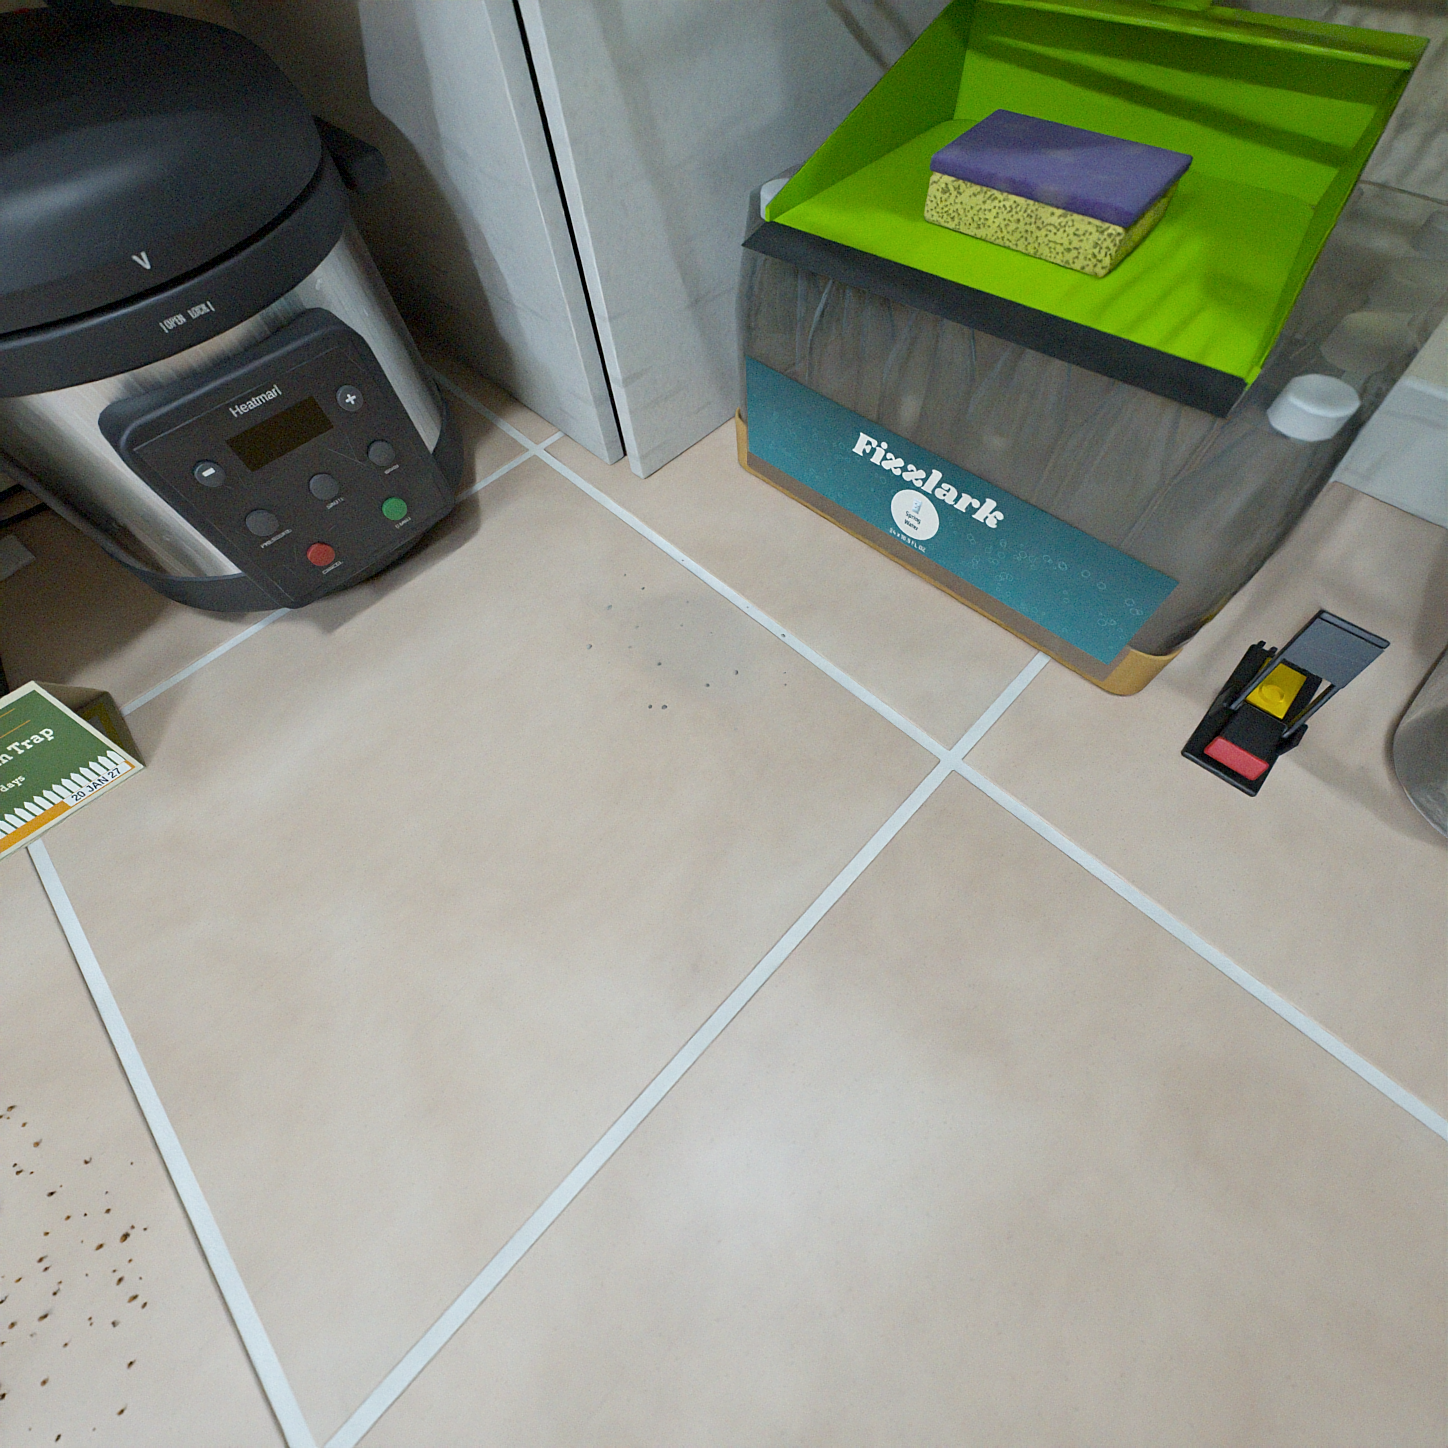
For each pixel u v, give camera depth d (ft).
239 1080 1.148
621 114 1.204
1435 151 1.278
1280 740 1.351
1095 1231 0.988
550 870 1.308
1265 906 1.206
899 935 1.213
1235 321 0.975
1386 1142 1.024
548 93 1.121
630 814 1.358
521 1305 0.978
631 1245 1.007
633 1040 1.148
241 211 1.071
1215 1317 0.934
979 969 1.177
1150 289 1.027
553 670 1.549
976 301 1.038
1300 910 1.200
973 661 1.503
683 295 1.559
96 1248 1.033
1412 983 1.132
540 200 1.306
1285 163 1.125
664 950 1.221
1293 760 1.345
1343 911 1.195
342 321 1.255
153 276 1.021
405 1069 1.143
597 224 1.299
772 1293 0.971
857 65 1.518
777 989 1.178
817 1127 1.071
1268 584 1.569
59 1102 1.145
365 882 1.315
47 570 1.799
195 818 1.404
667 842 1.324
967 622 1.558
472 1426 0.916
